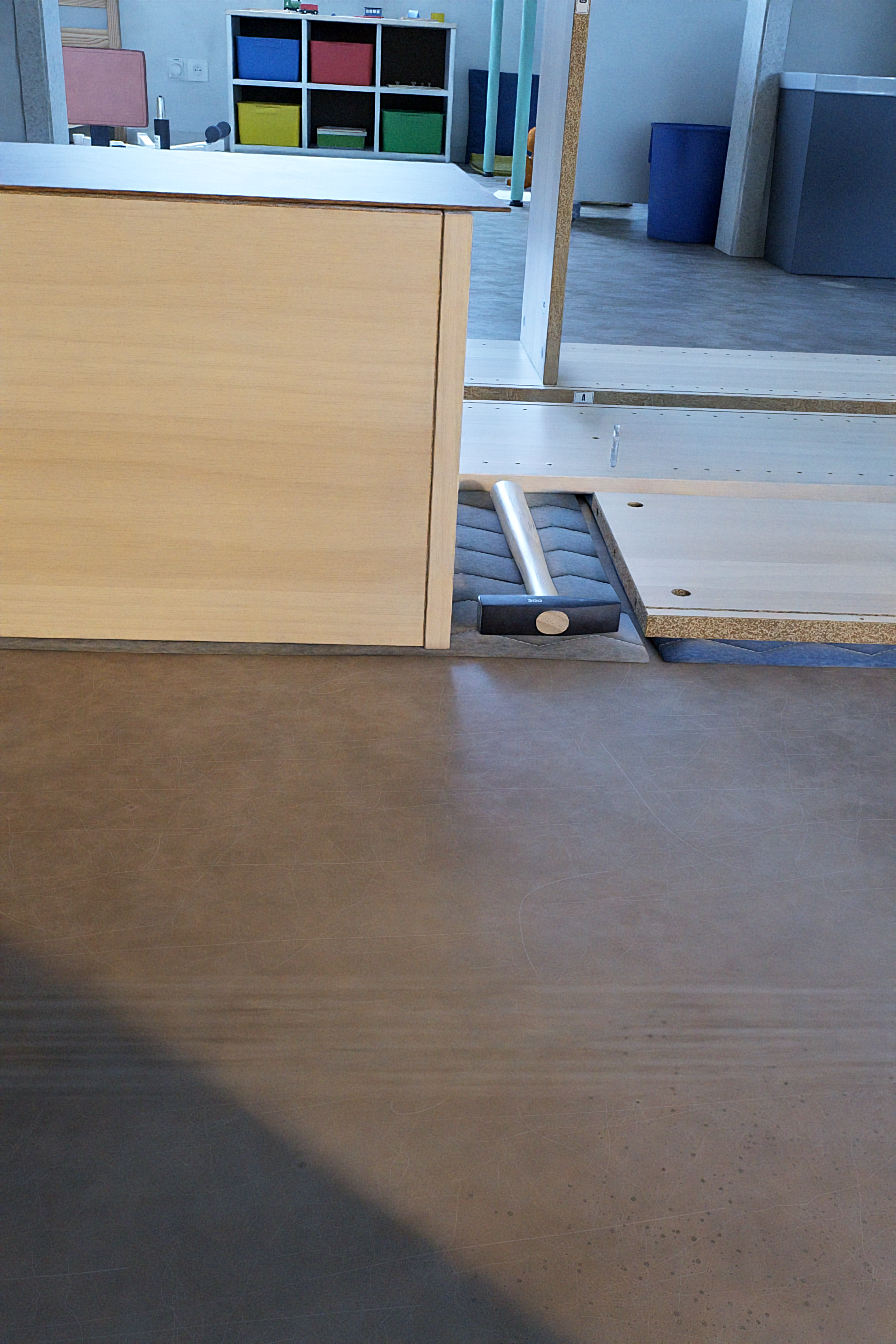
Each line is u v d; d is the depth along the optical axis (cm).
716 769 74.7
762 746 77.6
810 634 90.7
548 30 154.3
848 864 66.3
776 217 280.1
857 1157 48.2
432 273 75.2
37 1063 50.3
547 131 153.3
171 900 60.4
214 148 437.3
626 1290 42.4
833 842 68.2
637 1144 48.2
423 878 63.2
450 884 62.8
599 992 56.0
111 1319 40.4
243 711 78.1
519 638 89.0
